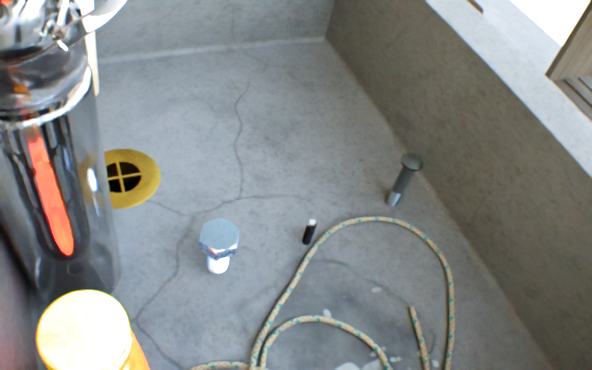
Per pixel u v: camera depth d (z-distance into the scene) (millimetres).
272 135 524
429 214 486
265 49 624
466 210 463
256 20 601
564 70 1387
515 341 406
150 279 394
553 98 387
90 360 206
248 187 473
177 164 478
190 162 482
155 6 537
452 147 466
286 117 546
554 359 387
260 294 402
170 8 546
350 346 383
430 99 484
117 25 537
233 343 371
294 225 452
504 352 398
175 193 455
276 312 387
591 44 1338
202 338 369
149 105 526
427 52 474
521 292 412
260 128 528
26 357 307
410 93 512
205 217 443
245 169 487
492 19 1800
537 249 388
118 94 530
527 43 1726
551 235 373
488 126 417
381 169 516
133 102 525
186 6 552
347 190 490
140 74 557
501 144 407
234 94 558
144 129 501
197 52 598
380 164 521
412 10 482
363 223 466
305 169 500
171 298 387
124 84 542
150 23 551
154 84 549
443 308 418
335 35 635
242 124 528
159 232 425
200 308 385
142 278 394
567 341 372
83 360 206
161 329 369
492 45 426
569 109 381
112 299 227
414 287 428
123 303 377
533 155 377
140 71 560
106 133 490
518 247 408
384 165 521
